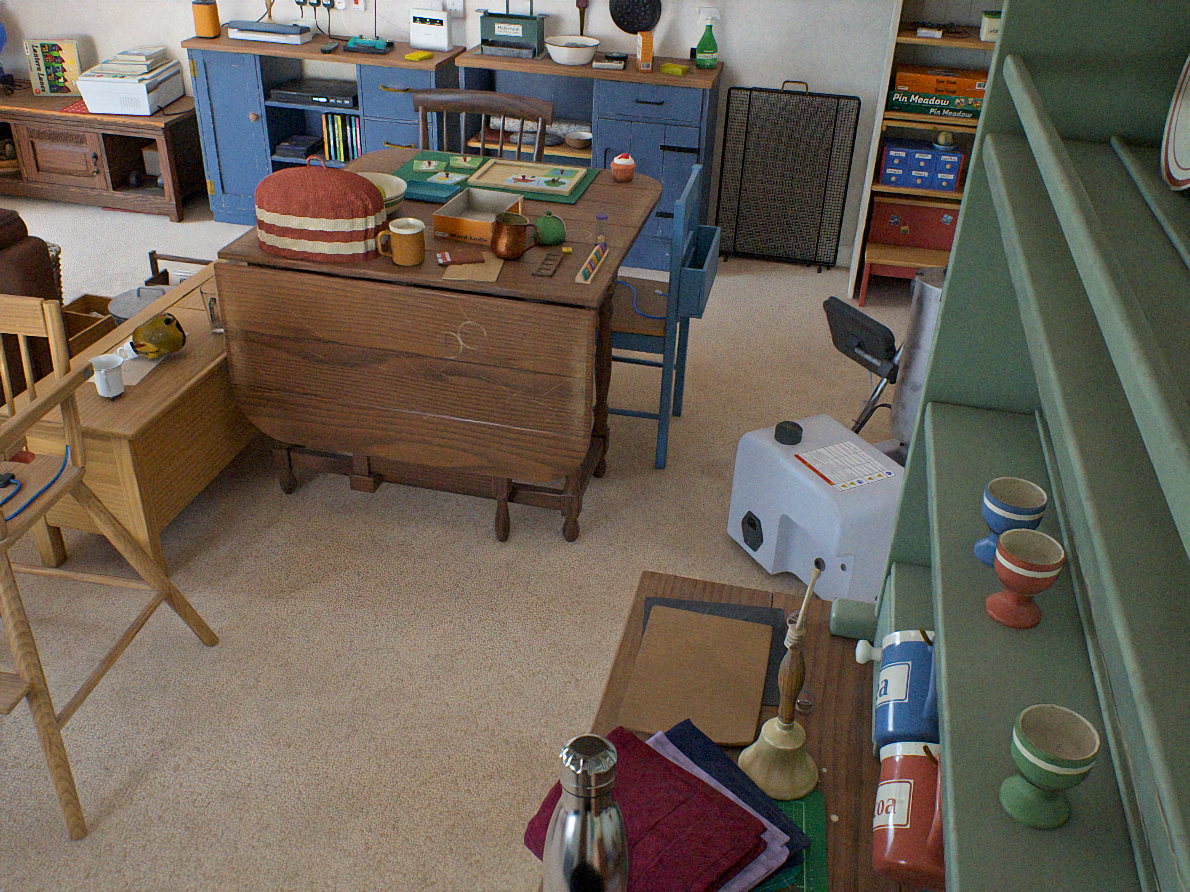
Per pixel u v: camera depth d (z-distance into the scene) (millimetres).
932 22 4180
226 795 2193
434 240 2797
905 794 829
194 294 3160
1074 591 884
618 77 4231
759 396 3710
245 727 2349
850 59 4340
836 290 4521
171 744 2301
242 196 4822
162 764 2255
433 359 2664
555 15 4514
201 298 3138
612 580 2827
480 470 2797
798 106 4406
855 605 1326
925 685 928
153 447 2632
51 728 2033
